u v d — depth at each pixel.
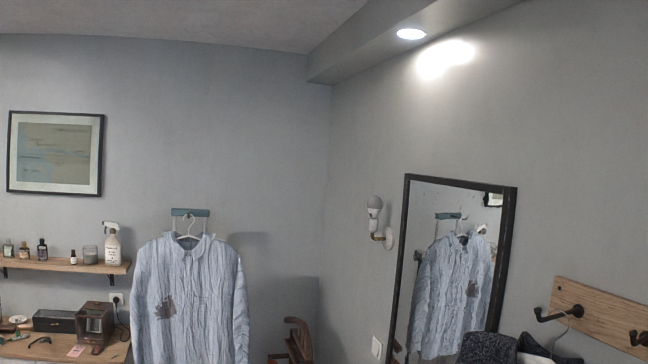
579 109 0.650
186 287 1.555
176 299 1.548
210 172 1.968
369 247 1.573
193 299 1.569
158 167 1.874
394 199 1.388
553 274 0.691
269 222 2.092
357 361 1.611
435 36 1.141
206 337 1.607
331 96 2.161
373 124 1.596
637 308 0.485
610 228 0.573
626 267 0.533
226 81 1.961
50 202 1.686
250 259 2.069
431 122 1.173
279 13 1.457
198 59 1.902
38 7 1.252
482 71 0.939
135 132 1.821
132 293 1.463
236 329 1.635
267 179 2.073
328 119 2.165
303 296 2.187
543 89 0.741
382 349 1.392
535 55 0.760
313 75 1.944
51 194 1.661
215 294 1.591
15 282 1.626
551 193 0.715
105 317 1.605
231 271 1.626
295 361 1.656
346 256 1.818
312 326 2.219
